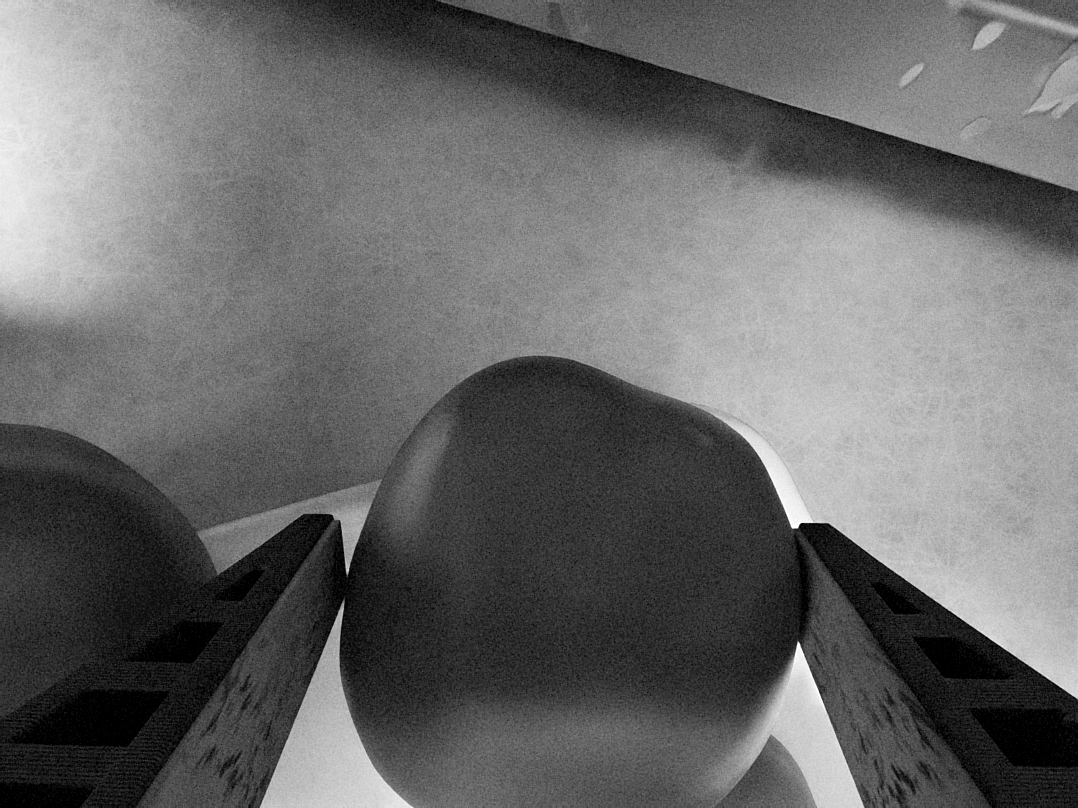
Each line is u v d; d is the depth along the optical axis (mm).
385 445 176
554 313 184
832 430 181
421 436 89
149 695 62
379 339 181
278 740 74
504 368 91
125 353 178
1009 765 54
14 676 72
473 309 183
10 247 182
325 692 158
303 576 81
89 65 193
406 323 182
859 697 72
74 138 188
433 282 184
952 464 180
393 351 180
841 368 184
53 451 92
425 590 73
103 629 78
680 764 72
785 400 182
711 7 157
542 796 72
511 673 67
